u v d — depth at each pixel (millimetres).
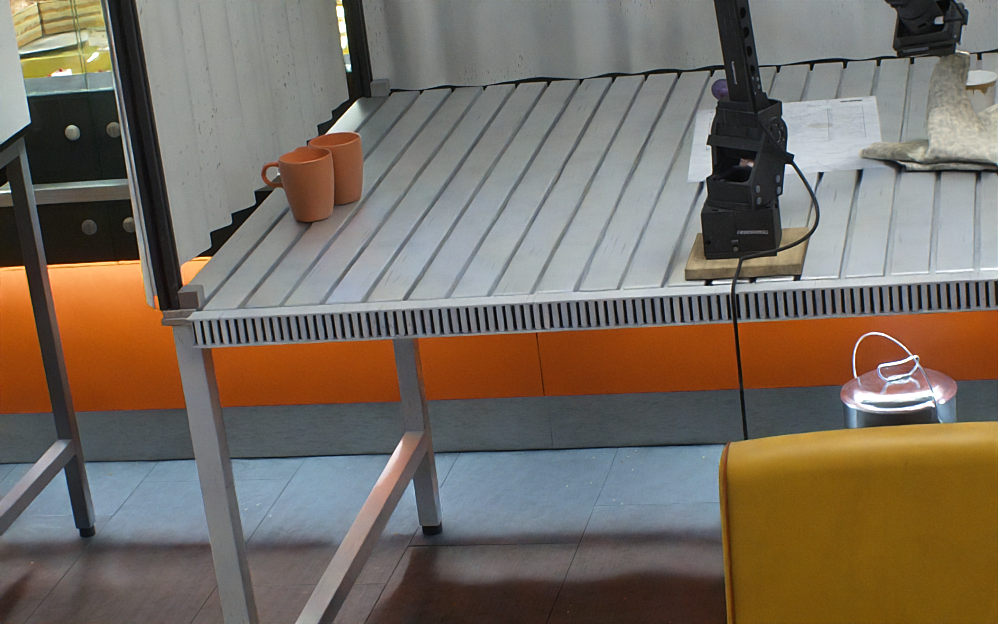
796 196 3546
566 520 4680
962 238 3275
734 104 3237
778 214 3292
